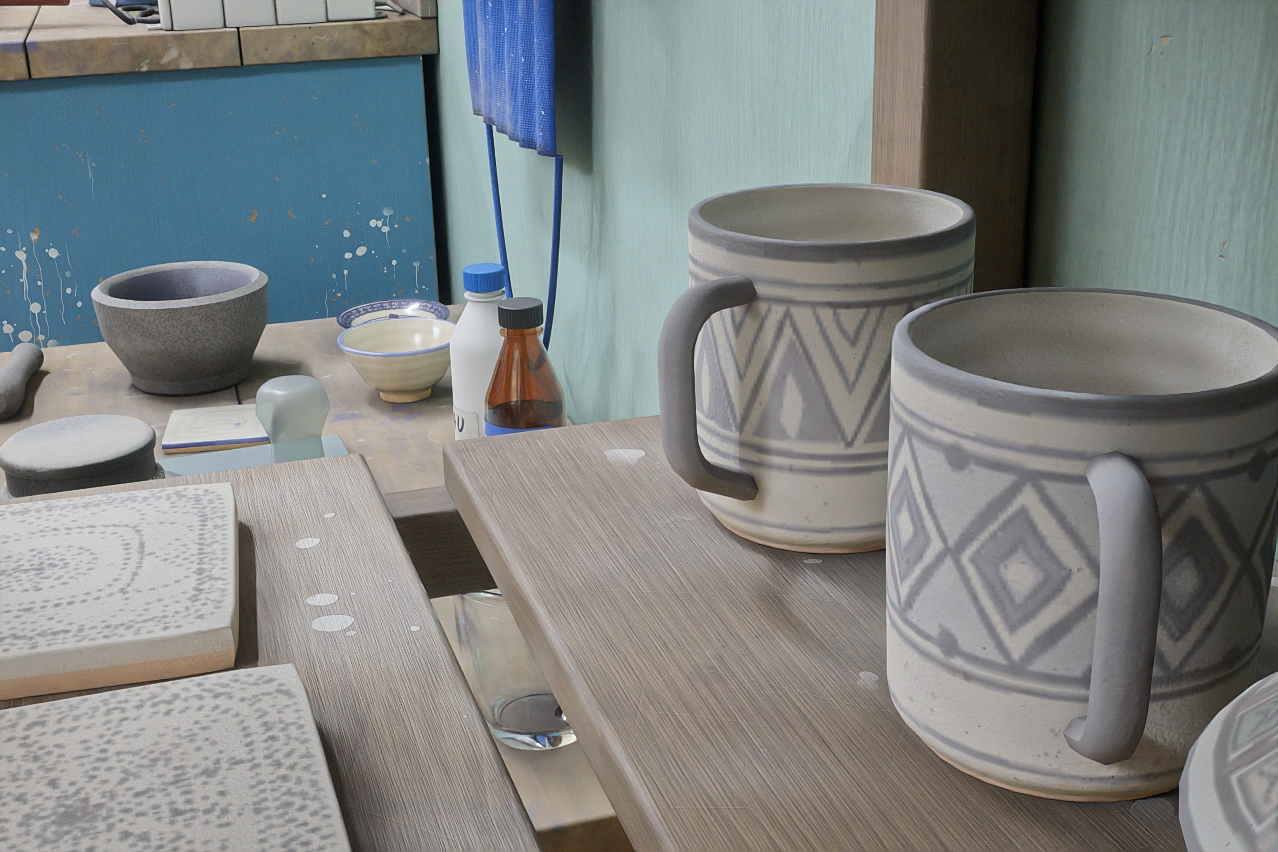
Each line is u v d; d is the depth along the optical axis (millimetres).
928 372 312
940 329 352
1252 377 333
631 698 371
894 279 411
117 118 1625
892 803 328
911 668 338
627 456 518
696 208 449
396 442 1277
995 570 310
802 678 378
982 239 581
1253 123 467
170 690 356
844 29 726
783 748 349
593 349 1230
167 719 344
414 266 1769
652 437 534
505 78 1229
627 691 374
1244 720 234
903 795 331
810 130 777
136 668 382
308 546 457
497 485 497
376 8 1763
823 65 753
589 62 1138
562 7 1190
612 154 1112
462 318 1194
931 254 414
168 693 354
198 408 1340
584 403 1279
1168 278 516
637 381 1124
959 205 445
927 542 322
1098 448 293
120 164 1641
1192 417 291
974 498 309
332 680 383
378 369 1331
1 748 334
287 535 465
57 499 464
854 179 736
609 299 1167
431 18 1672
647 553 447
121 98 1620
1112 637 274
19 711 349
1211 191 489
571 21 1171
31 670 376
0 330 1658
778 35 801
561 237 1282
